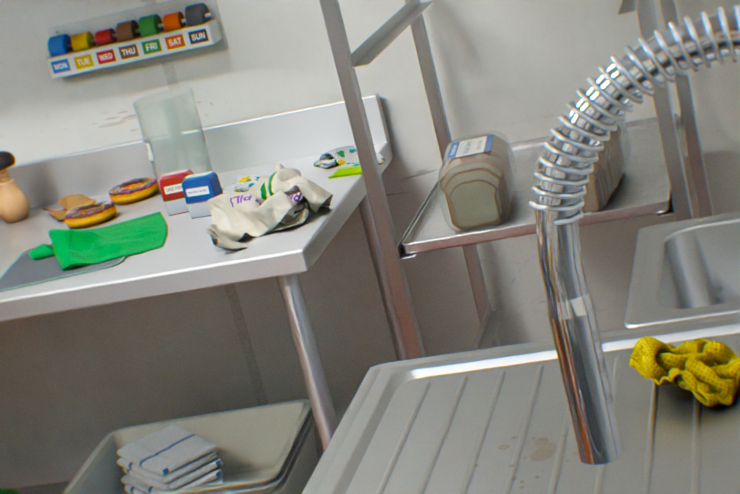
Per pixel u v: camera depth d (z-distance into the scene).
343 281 3.195
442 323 3.178
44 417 3.471
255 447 3.152
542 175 0.792
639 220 3.012
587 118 0.771
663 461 1.419
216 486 2.798
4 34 3.175
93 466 3.072
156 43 3.042
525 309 3.127
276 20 3.037
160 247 2.649
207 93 3.121
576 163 0.784
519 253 3.090
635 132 2.856
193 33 3.018
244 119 3.102
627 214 2.350
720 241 2.133
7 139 3.255
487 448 1.541
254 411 3.134
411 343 2.489
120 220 2.937
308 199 2.572
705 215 2.900
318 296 3.219
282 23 3.036
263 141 3.097
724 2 2.837
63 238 2.720
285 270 2.434
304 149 3.083
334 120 3.049
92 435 3.459
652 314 1.849
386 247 2.442
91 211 2.935
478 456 1.528
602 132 0.780
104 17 3.110
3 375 3.457
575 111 0.774
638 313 1.863
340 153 2.935
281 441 3.138
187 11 3.013
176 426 3.118
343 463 1.576
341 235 3.161
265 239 2.532
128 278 2.504
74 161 3.205
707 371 1.512
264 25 3.046
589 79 0.774
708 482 1.358
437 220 2.598
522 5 2.921
